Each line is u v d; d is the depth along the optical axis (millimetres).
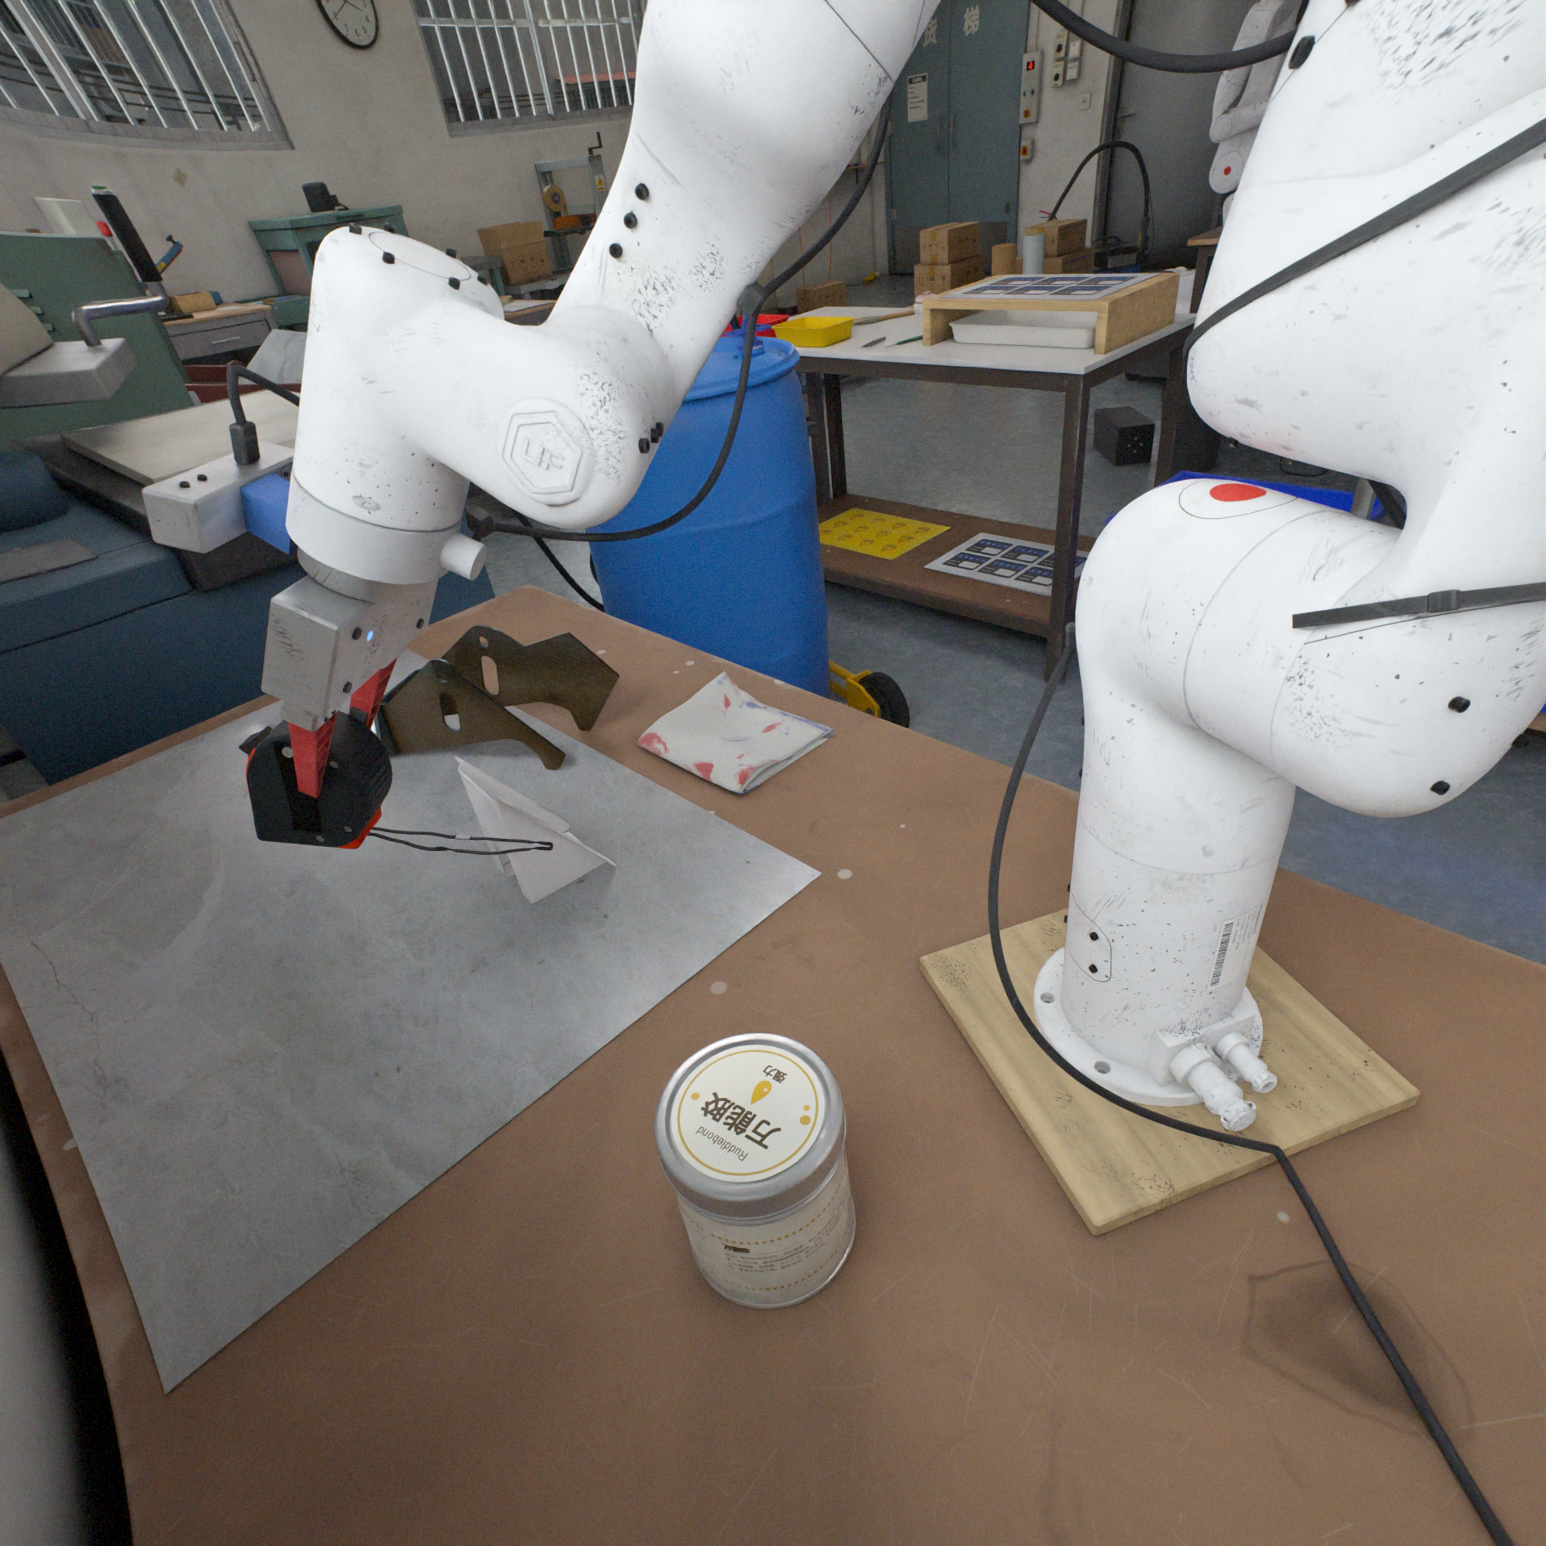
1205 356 336
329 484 399
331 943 709
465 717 865
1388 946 585
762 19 297
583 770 867
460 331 359
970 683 2489
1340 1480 378
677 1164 409
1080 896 482
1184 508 367
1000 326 2197
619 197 413
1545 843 1750
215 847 835
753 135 321
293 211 5564
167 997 682
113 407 2430
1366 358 279
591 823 796
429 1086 585
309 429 392
